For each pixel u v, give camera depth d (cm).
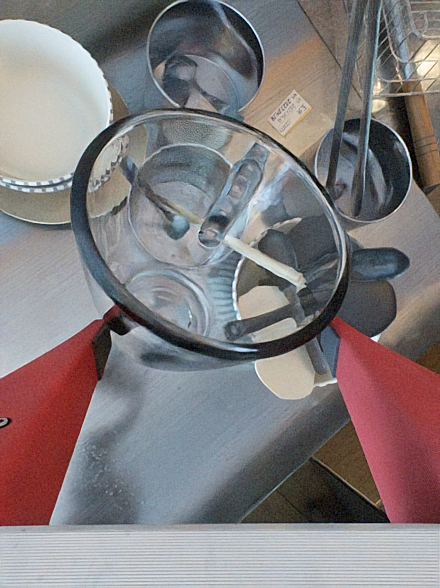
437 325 60.3
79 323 50.2
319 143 46.5
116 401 50.9
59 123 45.2
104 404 50.6
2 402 9.0
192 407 52.7
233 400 53.8
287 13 56.9
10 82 43.9
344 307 48.2
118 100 49.7
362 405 10.4
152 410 51.7
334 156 48.7
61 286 49.9
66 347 11.6
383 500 9.2
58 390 9.7
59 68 43.4
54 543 5.4
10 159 44.0
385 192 53.2
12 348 48.6
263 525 5.7
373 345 11.4
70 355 11.1
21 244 49.2
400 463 8.3
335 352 12.3
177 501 52.0
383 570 5.0
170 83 53.2
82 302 50.4
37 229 49.6
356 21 39.1
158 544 5.4
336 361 12.4
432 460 7.2
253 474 54.1
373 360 10.5
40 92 44.9
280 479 54.8
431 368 118.6
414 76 58.5
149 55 46.8
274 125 56.0
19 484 7.7
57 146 45.1
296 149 56.6
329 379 47.4
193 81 49.6
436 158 58.9
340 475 104.7
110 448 50.6
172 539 5.4
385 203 52.2
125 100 52.1
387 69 60.9
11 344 48.6
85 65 41.0
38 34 39.9
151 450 51.5
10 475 7.4
